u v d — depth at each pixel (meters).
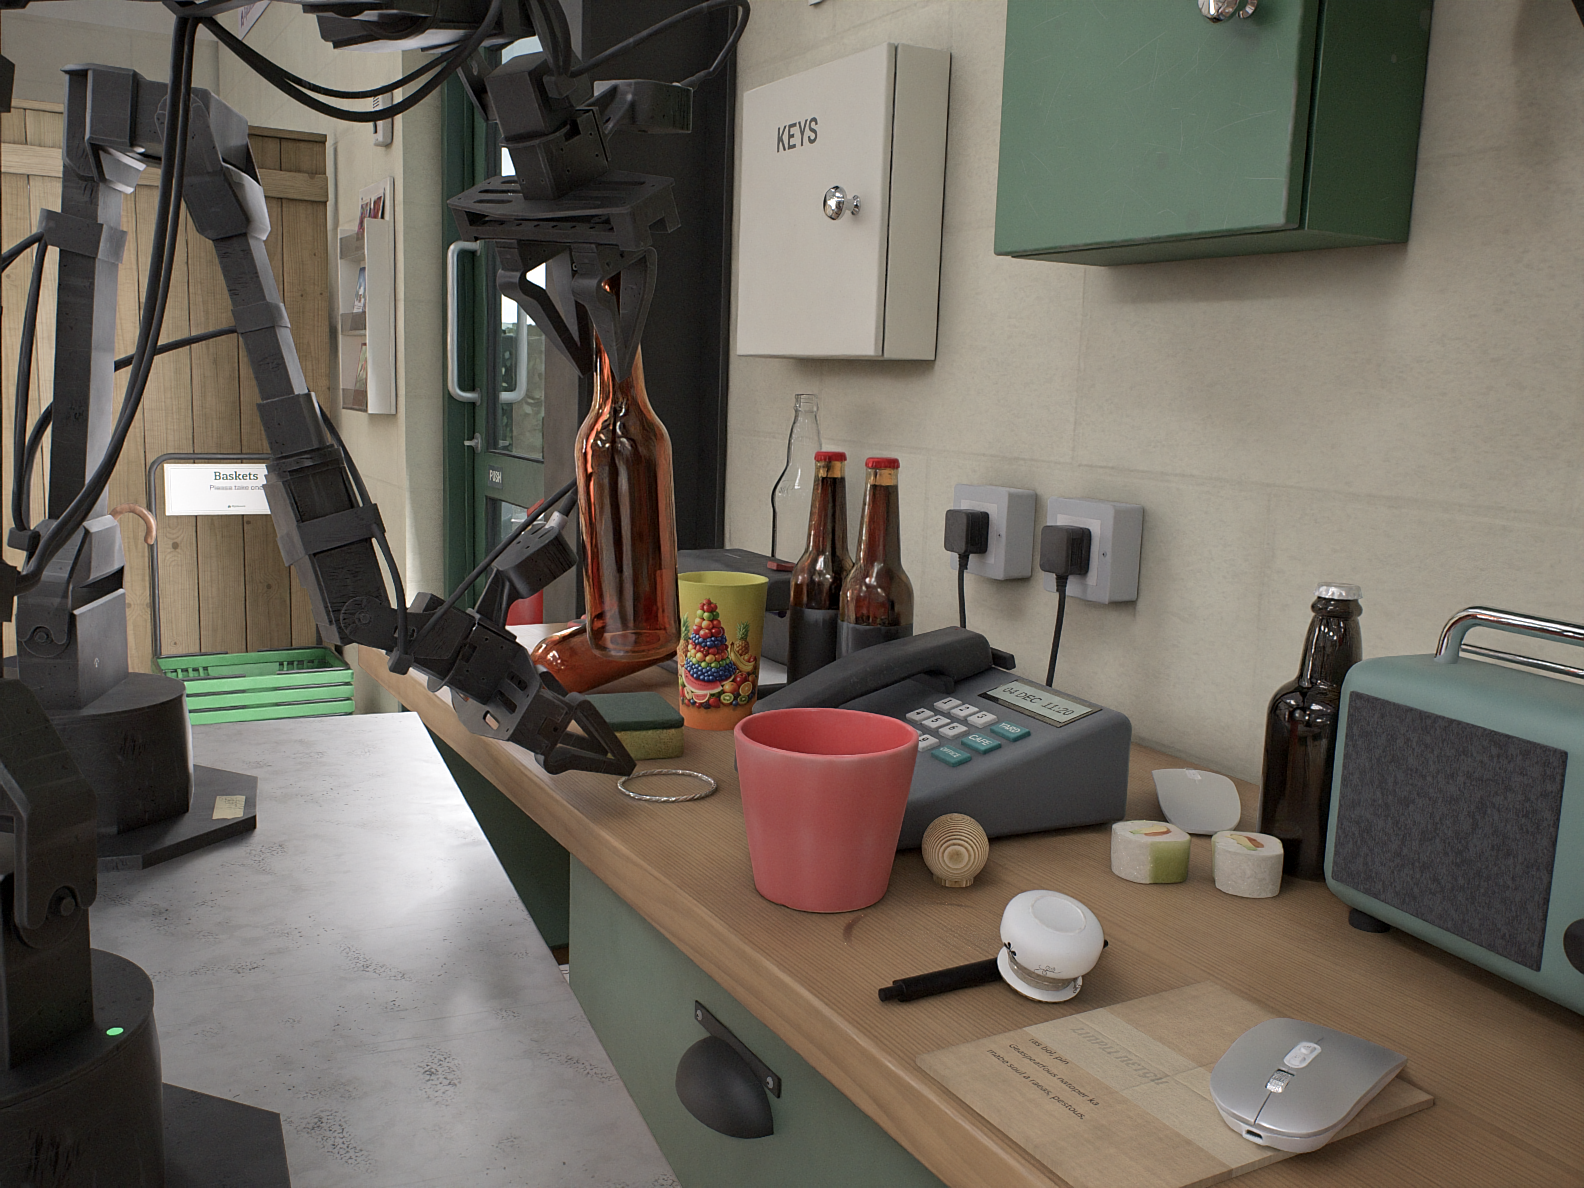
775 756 0.743
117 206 0.816
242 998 0.626
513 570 0.884
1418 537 0.927
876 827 0.758
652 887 0.824
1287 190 0.861
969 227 1.340
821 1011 0.654
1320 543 0.997
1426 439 0.919
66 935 0.411
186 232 3.669
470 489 3.330
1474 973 0.717
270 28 4.604
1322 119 0.864
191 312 3.694
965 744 0.920
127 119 0.755
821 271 1.438
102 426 0.827
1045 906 0.670
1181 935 0.754
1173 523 1.123
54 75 5.410
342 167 3.749
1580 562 0.832
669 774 1.024
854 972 0.692
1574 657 0.838
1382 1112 0.566
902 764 0.758
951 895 0.801
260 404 0.813
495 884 0.775
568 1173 0.498
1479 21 0.872
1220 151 0.904
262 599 3.897
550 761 0.893
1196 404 1.095
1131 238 0.980
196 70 5.652
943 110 1.356
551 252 0.812
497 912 0.735
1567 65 0.825
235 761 0.996
